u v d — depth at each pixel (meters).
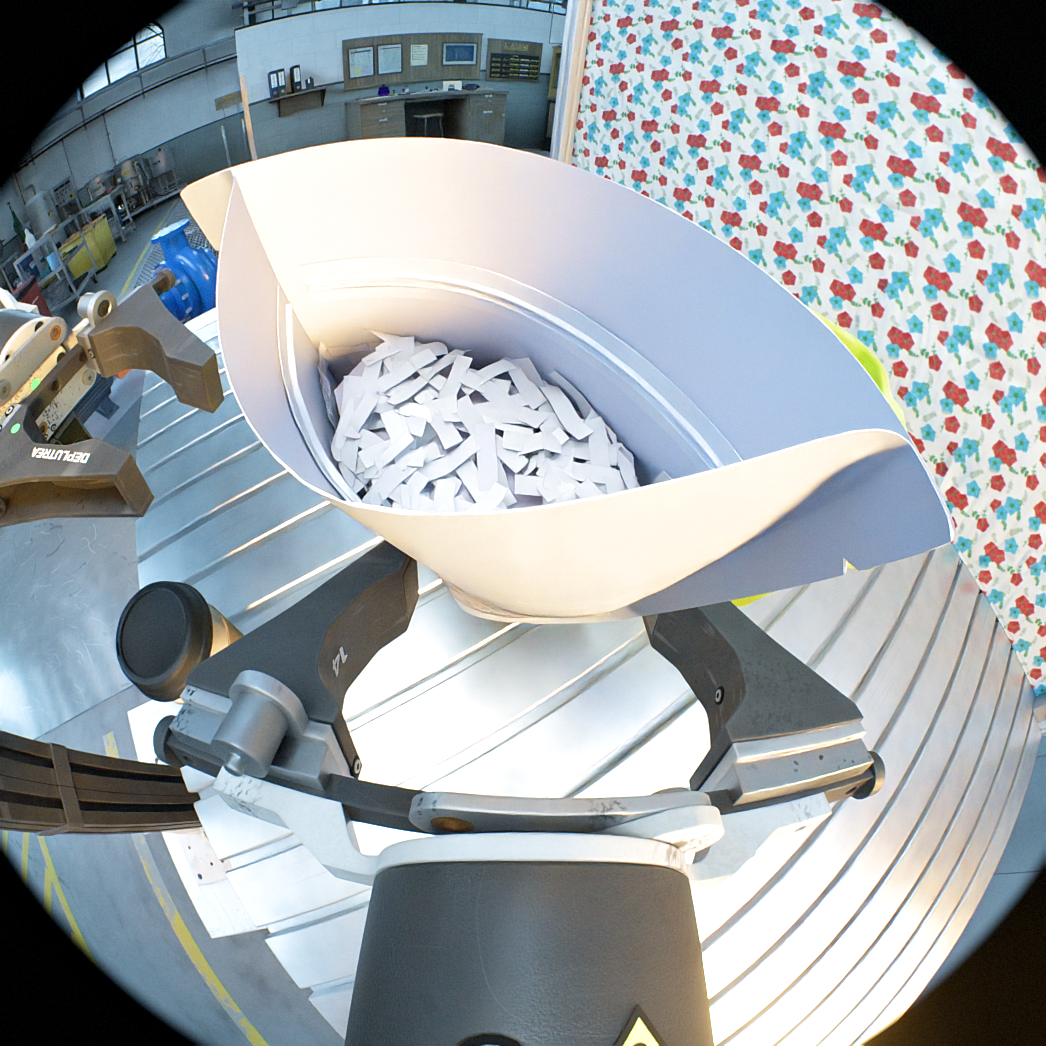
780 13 0.165
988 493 0.288
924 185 0.199
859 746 0.072
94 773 0.165
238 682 0.065
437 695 0.252
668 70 0.338
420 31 2.233
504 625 0.281
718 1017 0.124
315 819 0.060
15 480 0.065
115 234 2.808
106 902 0.394
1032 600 0.247
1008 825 0.158
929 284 0.261
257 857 0.183
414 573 0.143
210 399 0.130
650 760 0.238
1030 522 0.239
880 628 0.293
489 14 2.286
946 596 0.315
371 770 0.222
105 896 0.405
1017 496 0.250
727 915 0.175
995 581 0.299
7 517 0.073
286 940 0.145
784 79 0.238
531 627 0.294
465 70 2.866
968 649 0.280
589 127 0.512
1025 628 0.259
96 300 0.097
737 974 0.146
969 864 0.150
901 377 0.348
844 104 0.208
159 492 0.309
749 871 0.193
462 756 0.243
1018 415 0.223
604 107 0.461
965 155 0.135
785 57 0.213
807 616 0.297
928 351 0.301
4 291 0.072
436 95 2.638
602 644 0.279
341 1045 0.362
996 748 0.214
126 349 0.119
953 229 0.200
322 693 0.080
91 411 1.061
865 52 0.136
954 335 0.263
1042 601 0.232
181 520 0.297
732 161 0.376
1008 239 0.148
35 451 0.072
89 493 0.096
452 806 0.052
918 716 0.247
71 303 2.119
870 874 0.175
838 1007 0.103
